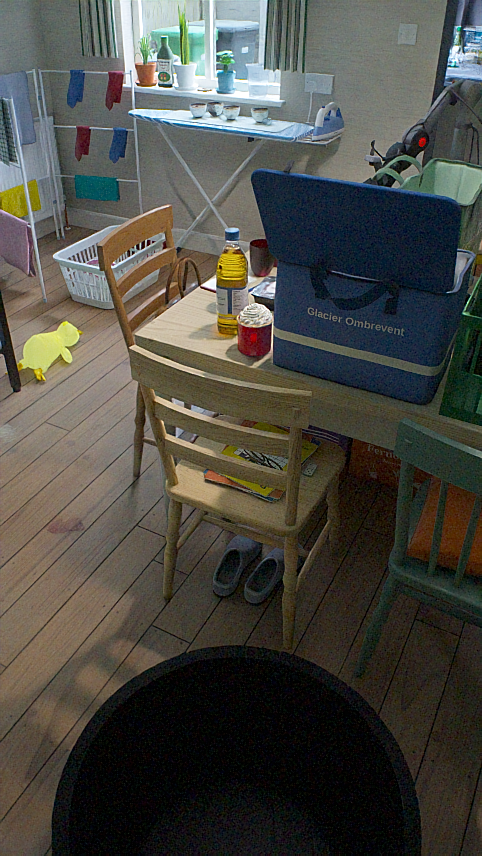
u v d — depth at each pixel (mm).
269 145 3597
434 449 1178
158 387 1414
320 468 1762
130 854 1353
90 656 1796
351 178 3480
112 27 3530
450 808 1475
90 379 2941
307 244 1337
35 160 4009
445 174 1945
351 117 3310
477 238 1871
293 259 1404
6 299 3598
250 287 1978
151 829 1389
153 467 2453
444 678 1750
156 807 1434
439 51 2964
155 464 2467
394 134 3256
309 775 1406
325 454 1810
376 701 1695
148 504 2291
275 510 1630
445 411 1438
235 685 1337
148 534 2175
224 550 2121
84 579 2017
